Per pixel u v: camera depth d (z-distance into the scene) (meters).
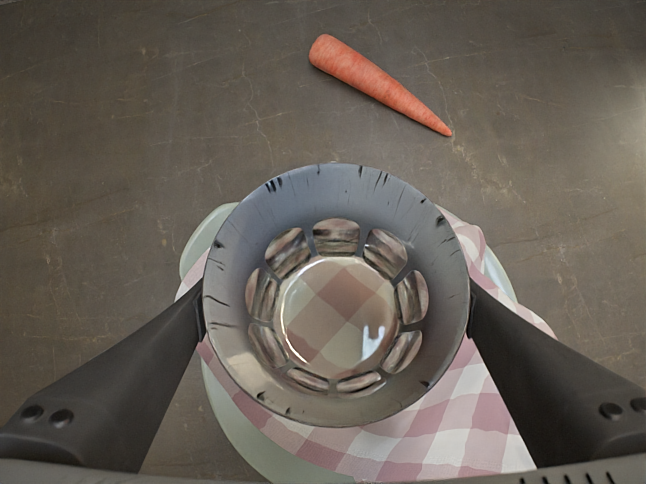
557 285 0.377
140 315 0.383
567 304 0.373
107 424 0.072
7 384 0.374
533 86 0.411
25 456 0.063
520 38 0.422
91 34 0.440
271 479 0.274
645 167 0.394
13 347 0.380
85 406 0.071
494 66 0.416
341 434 0.260
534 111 0.407
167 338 0.105
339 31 0.428
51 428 0.064
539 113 0.406
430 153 0.402
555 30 0.423
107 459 0.070
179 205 0.400
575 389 0.075
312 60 0.395
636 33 0.422
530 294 0.376
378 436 0.252
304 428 0.261
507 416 0.270
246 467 0.357
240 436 0.281
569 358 0.085
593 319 0.370
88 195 0.405
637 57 0.416
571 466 0.054
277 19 0.433
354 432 0.258
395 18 0.429
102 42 0.437
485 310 0.118
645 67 0.414
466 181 0.396
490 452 0.266
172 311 0.115
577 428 0.068
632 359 0.362
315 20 0.431
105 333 0.381
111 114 0.420
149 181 0.405
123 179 0.407
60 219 0.402
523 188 0.393
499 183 0.395
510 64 0.416
